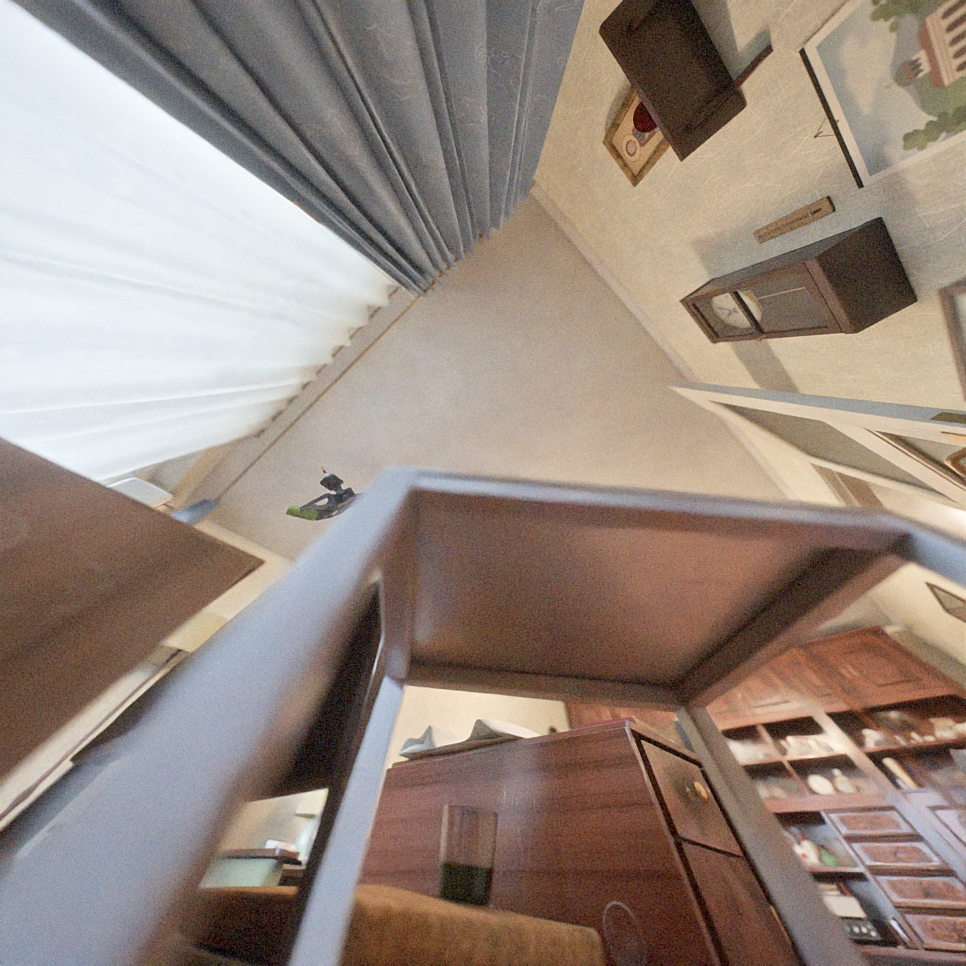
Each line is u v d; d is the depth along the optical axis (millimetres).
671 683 466
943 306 341
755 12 505
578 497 255
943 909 1892
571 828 557
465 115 697
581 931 406
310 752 462
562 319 1657
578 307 1621
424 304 1657
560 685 457
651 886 454
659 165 852
